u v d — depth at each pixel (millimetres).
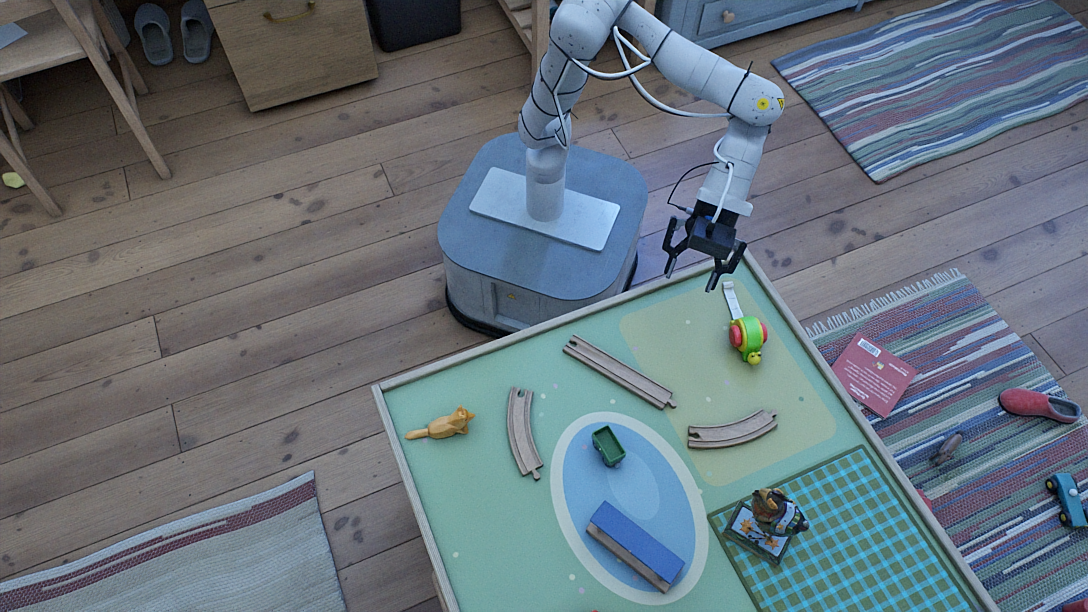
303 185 2307
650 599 1213
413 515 1795
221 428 1897
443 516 1275
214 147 2379
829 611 1206
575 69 1297
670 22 2419
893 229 2265
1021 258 2220
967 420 1943
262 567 1720
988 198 2335
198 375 1972
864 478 1321
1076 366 2038
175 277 2126
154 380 1962
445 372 1414
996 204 2323
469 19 2716
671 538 1264
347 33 2302
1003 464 1884
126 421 1902
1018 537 1791
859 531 1273
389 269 2154
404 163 2360
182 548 1736
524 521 1274
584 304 1799
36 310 2062
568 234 1847
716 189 1245
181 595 1687
